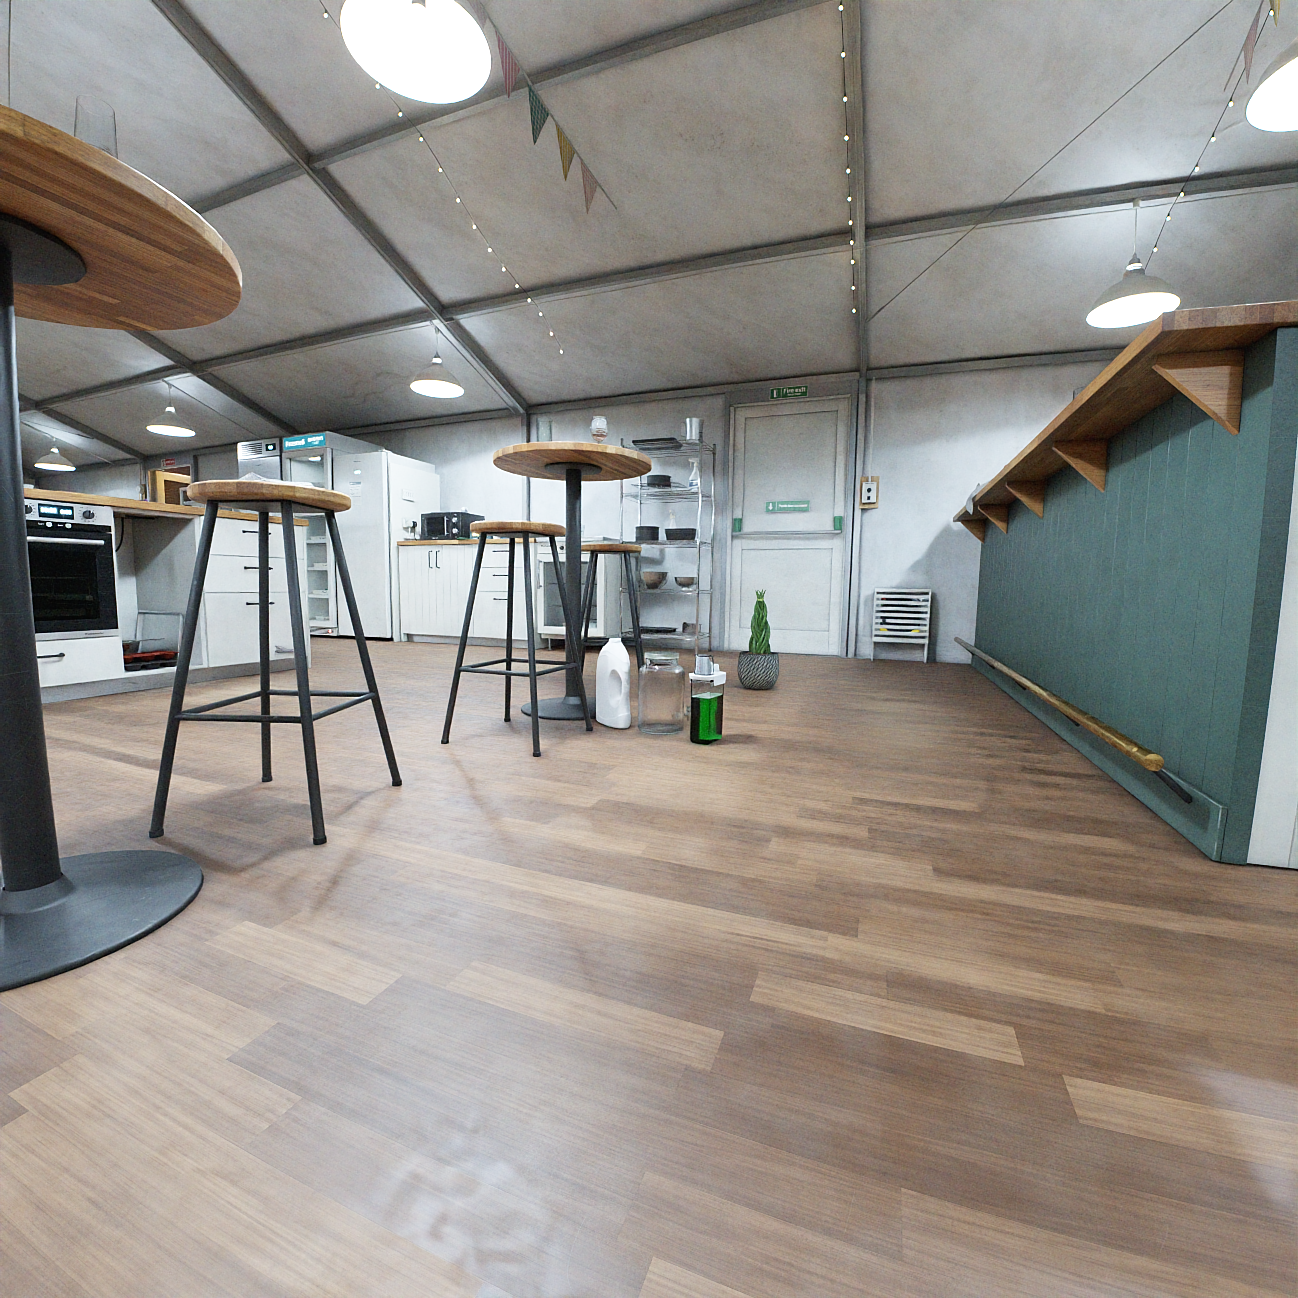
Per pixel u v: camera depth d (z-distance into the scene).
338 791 1.494
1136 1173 0.512
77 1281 0.409
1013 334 3.868
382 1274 0.431
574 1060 0.652
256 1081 0.607
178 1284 0.414
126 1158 0.511
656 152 3.019
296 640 1.200
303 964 0.806
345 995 0.747
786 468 4.695
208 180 3.464
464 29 1.572
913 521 4.419
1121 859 1.157
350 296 4.328
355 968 0.802
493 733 2.115
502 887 1.035
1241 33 2.152
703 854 1.178
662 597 5.194
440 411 5.739
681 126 2.875
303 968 0.797
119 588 3.124
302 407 5.953
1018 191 2.948
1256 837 1.117
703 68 2.613
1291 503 1.043
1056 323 3.721
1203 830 1.180
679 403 4.974
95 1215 0.458
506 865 1.117
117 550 2.895
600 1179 0.515
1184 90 2.379
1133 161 2.708
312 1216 0.472
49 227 0.764
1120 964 0.823
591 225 3.498
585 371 4.869
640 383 4.936
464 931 0.898
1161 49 2.258
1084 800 1.494
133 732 2.019
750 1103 0.598
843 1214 0.485
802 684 3.304
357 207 3.565
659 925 0.926
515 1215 0.481
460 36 1.594
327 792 1.485
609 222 3.463
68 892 0.901
